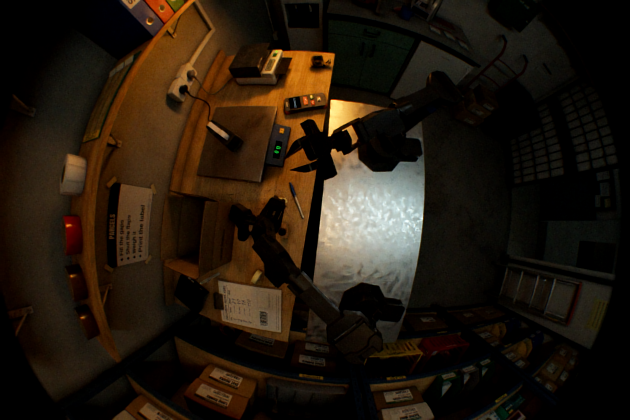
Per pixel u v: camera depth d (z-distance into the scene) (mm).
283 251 397
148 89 394
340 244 731
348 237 730
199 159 717
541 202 1251
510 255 1226
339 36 893
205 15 422
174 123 597
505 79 762
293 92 694
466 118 1340
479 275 1394
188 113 663
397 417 356
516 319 755
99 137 188
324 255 735
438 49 700
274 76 646
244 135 646
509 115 911
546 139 612
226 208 599
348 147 366
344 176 737
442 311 1256
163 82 447
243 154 643
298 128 687
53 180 130
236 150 643
